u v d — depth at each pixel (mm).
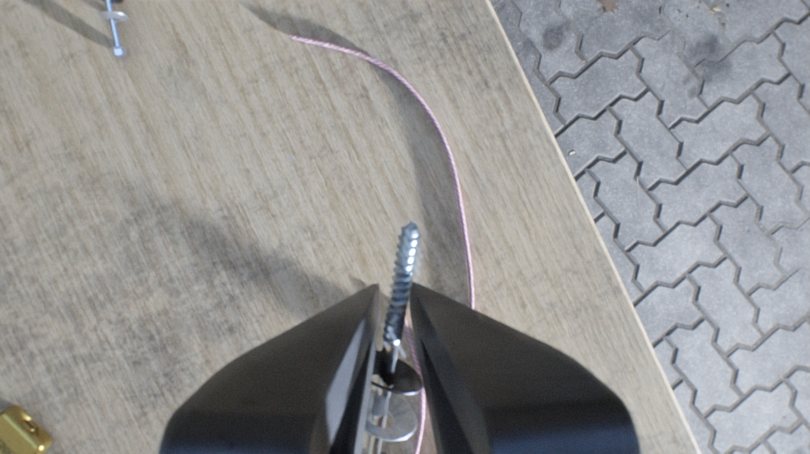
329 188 388
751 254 1314
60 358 387
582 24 1310
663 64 1311
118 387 388
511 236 389
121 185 387
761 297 1315
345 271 388
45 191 387
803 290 1315
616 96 1316
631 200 1312
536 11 1309
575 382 78
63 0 386
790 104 1314
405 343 389
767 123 1314
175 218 387
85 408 387
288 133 388
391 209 388
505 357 89
